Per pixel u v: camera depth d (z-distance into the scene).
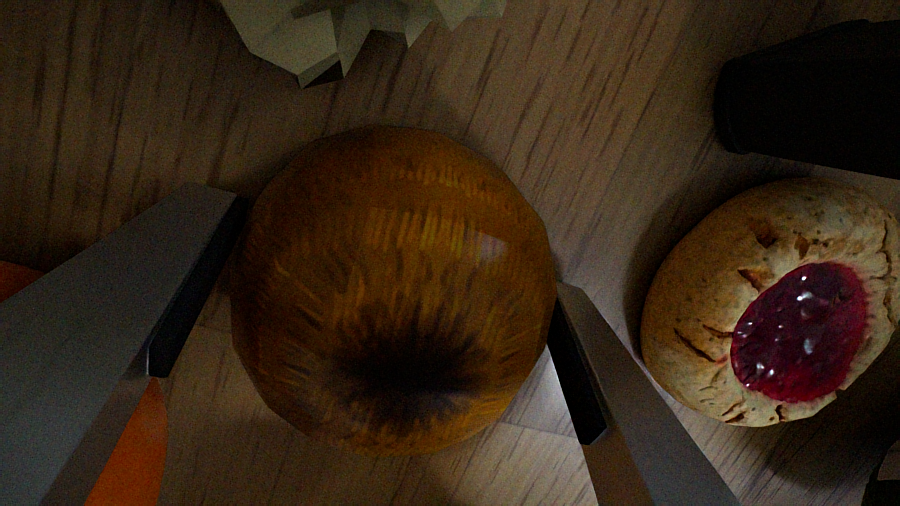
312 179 0.061
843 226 0.084
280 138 0.077
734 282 0.085
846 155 0.067
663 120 0.087
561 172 0.087
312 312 0.056
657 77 0.084
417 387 0.058
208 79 0.072
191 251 0.059
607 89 0.083
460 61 0.077
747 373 0.095
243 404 0.094
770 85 0.075
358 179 0.060
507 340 0.062
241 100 0.074
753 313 0.090
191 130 0.074
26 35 0.066
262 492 0.103
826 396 0.102
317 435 0.066
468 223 0.059
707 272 0.087
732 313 0.086
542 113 0.083
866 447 0.133
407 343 0.056
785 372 0.098
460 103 0.080
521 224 0.066
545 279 0.068
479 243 0.059
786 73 0.073
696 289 0.088
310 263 0.056
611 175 0.089
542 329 0.069
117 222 0.077
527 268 0.064
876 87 0.060
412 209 0.058
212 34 0.070
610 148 0.087
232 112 0.074
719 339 0.088
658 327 0.094
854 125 0.063
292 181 0.063
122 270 0.052
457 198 0.061
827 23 0.085
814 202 0.085
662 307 0.093
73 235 0.077
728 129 0.086
